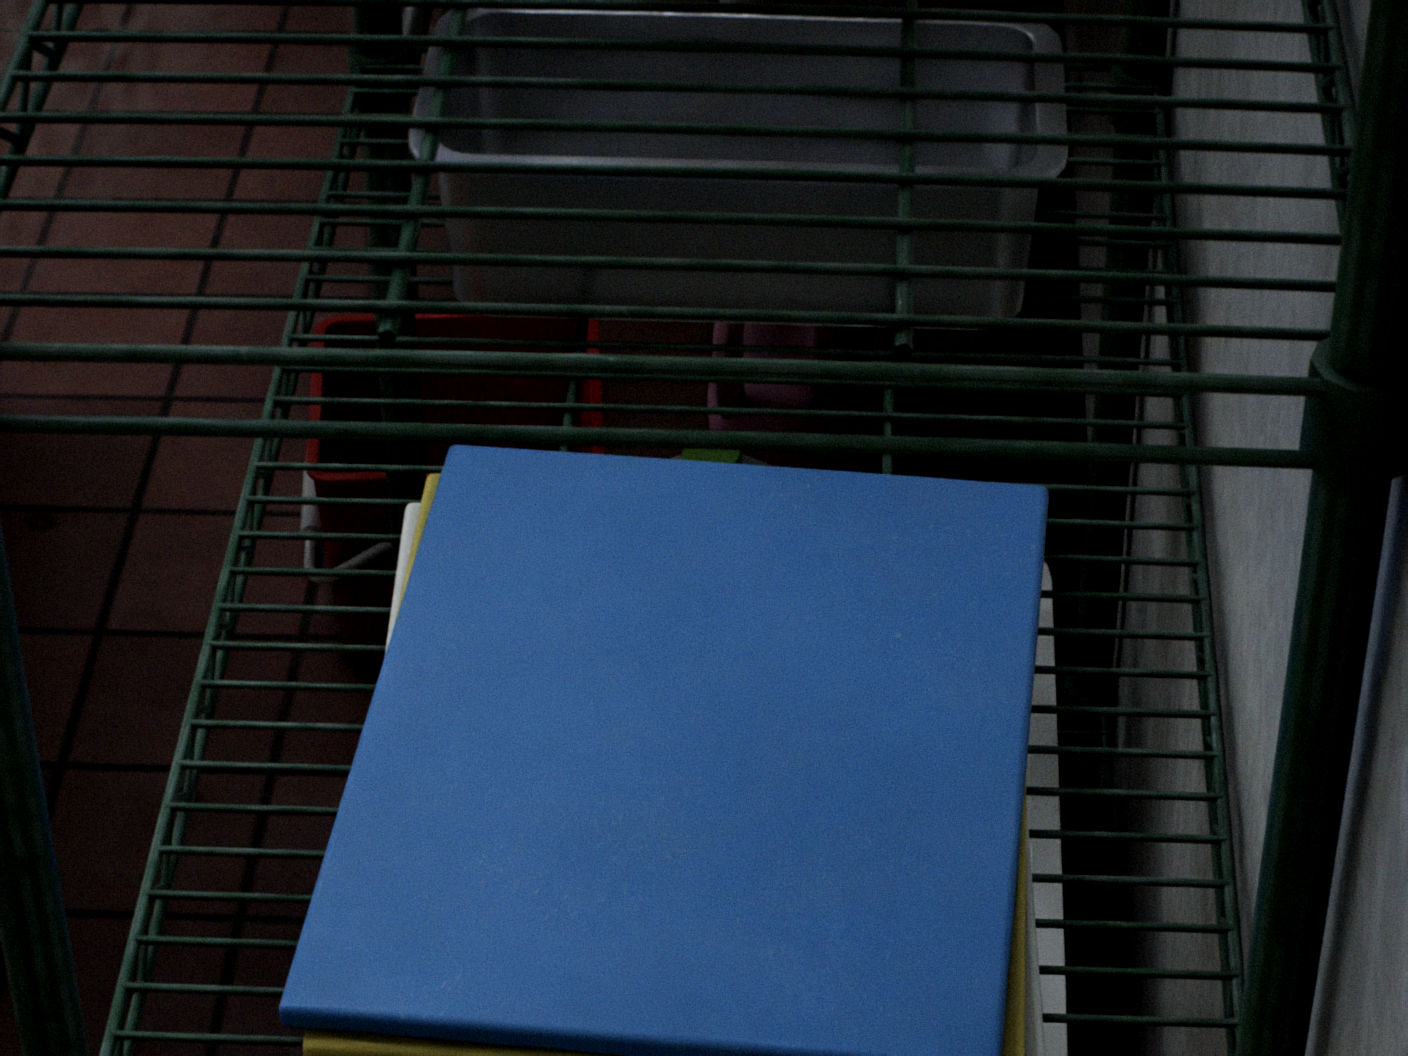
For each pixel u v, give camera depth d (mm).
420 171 1131
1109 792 1518
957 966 1384
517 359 1048
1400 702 1077
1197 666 1627
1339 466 1057
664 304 1769
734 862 1427
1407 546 1071
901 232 1108
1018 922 1421
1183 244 1874
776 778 1465
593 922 1400
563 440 1066
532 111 1854
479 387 2744
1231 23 1207
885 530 1593
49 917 1211
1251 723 1488
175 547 2797
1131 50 1962
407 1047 1365
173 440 2905
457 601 1551
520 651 1525
